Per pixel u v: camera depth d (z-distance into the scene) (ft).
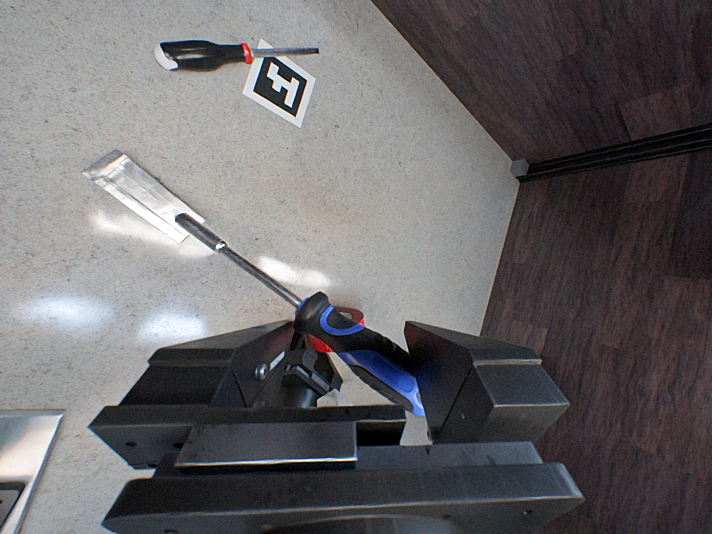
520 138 2.252
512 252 2.541
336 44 1.452
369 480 0.169
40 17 0.867
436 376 0.373
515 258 2.497
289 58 1.320
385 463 0.193
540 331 2.130
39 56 0.874
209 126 1.160
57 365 0.969
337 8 1.435
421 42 1.695
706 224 1.576
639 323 1.680
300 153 1.399
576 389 1.833
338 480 0.168
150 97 1.041
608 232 1.963
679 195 1.711
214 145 1.178
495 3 1.364
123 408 0.199
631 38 1.327
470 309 2.430
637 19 1.247
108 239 1.013
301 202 1.429
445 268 2.169
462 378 0.292
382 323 1.842
